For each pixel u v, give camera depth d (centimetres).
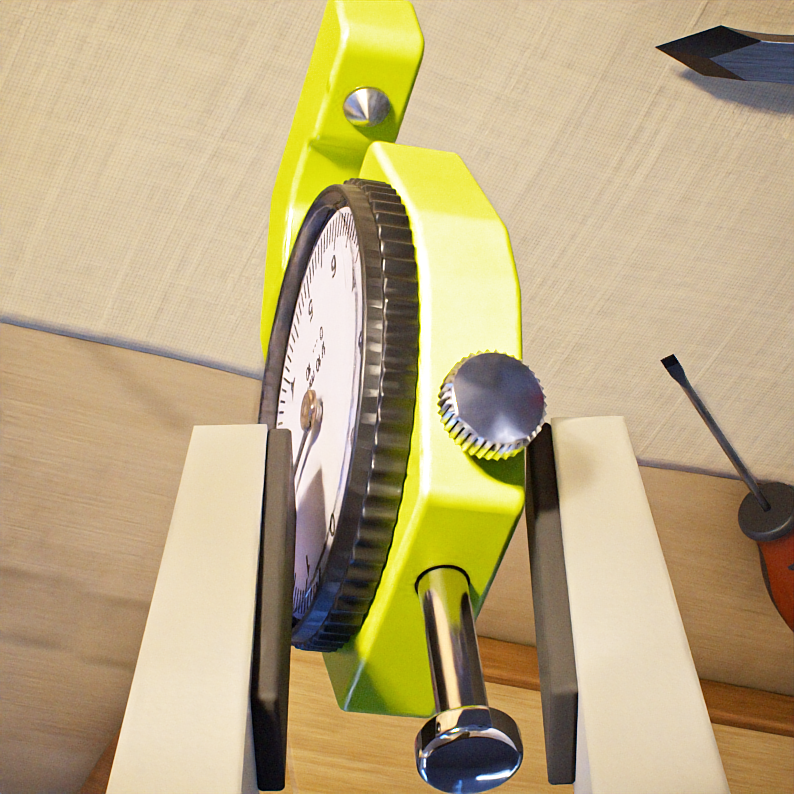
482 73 51.2
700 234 55.9
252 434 18.5
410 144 52.4
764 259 56.8
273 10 49.0
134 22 48.7
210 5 48.7
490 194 53.9
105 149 51.1
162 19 48.8
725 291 57.5
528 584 64.9
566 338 57.8
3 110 49.8
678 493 63.0
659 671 15.9
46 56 49.0
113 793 15.0
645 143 53.4
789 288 57.7
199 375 56.8
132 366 56.2
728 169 54.4
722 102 52.9
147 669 16.0
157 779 15.1
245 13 49.0
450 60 50.8
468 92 51.5
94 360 55.9
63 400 56.7
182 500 17.7
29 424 57.1
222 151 51.7
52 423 57.2
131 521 60.4
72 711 66.0
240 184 52.4
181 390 57.1
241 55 49.8
